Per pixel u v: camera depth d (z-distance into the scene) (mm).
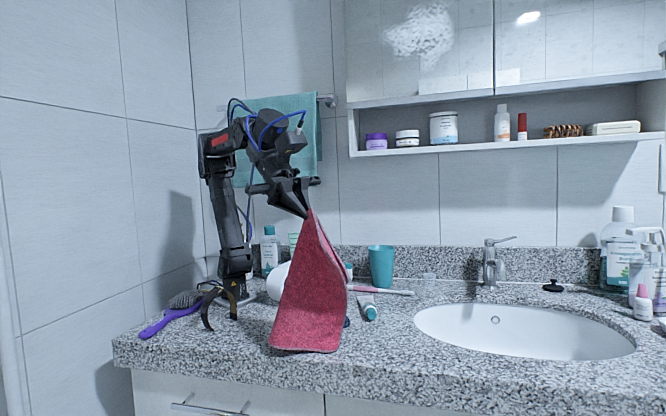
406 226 1027
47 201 700
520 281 938
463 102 943
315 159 993
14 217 642
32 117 676
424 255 1000
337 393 595
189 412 712
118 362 722
